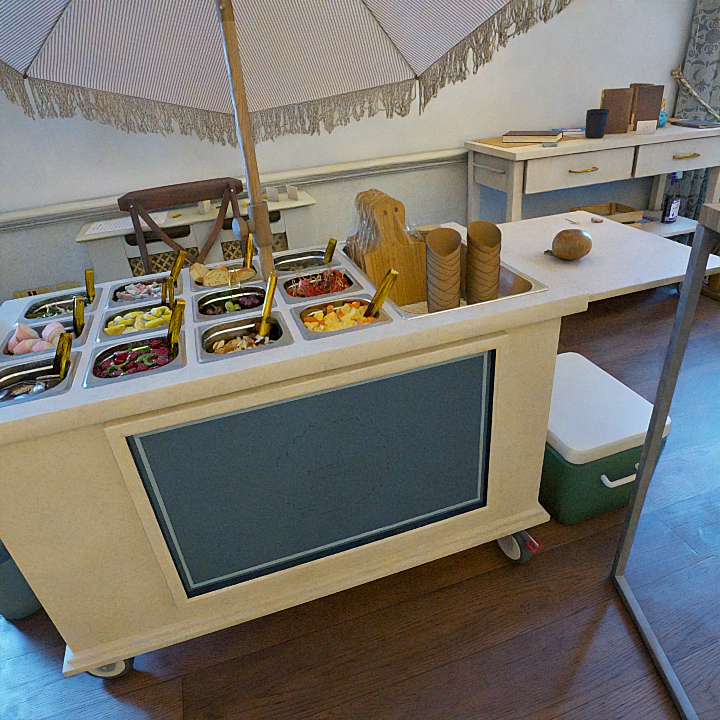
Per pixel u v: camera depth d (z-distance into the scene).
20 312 1.184
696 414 1.924
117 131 1.998
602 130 2.200
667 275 1.130
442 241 1.094
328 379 0.941
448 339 0.979
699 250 0.902
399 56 1.536
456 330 0.976
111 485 0.932
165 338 1.009
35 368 0.961
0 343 1.043
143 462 0.922
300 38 1.466
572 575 1.379
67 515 0.932
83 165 2.014
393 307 1.036
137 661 1.259
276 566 1.144
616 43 2.458
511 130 2.499
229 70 1.005
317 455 1.041
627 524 1.249
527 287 1.116
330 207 2.399
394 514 1.189
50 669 1.251
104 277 2.017
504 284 1.200
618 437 1.401
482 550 1.475
